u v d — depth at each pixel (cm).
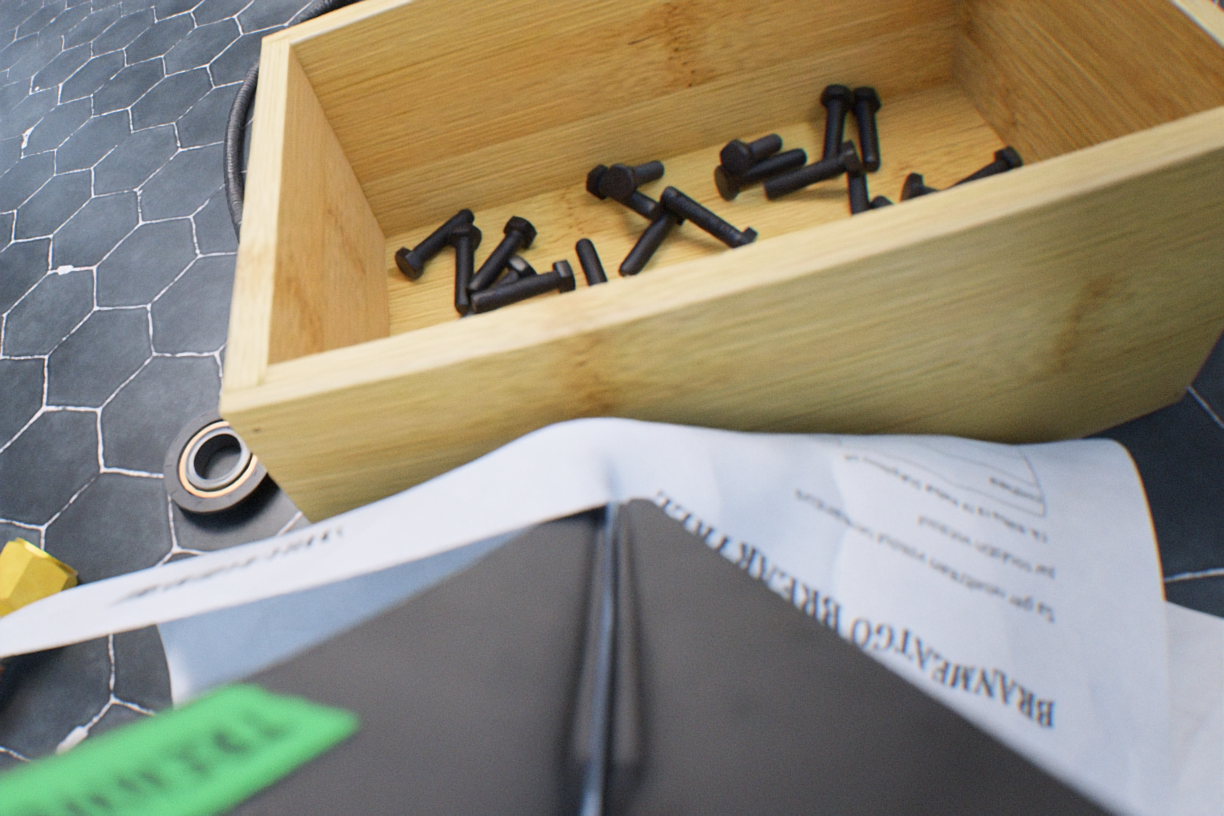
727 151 20.3
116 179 40.5
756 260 11.1
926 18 18.1
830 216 19.1
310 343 17.3
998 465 10.5
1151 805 5.6
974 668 8.0
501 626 5.3
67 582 23.8
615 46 20.9
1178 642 7.7
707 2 19.4
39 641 10.1
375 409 13.9
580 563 6.7
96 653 22.8
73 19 60.4
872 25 18.7
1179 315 9.6
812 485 10.3
